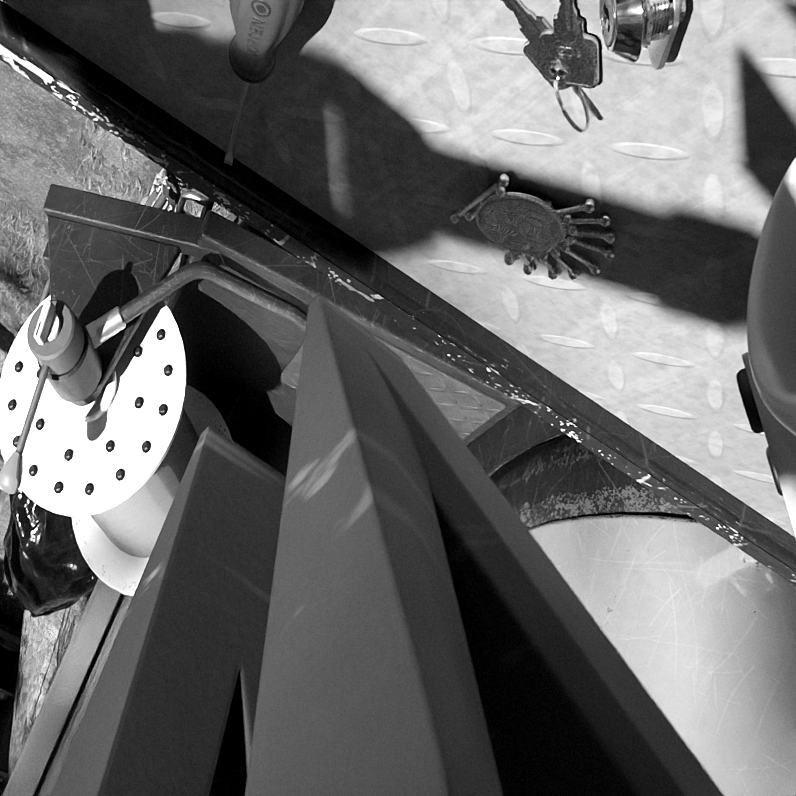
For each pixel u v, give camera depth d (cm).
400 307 57.0
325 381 9.5
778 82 38.6
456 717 6.1
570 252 49.8
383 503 7.7
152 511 188.6
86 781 9.8
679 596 140.0
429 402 10.6
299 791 6.7
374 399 9.4
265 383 208.1
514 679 8.4
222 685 10.6
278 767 7.0
